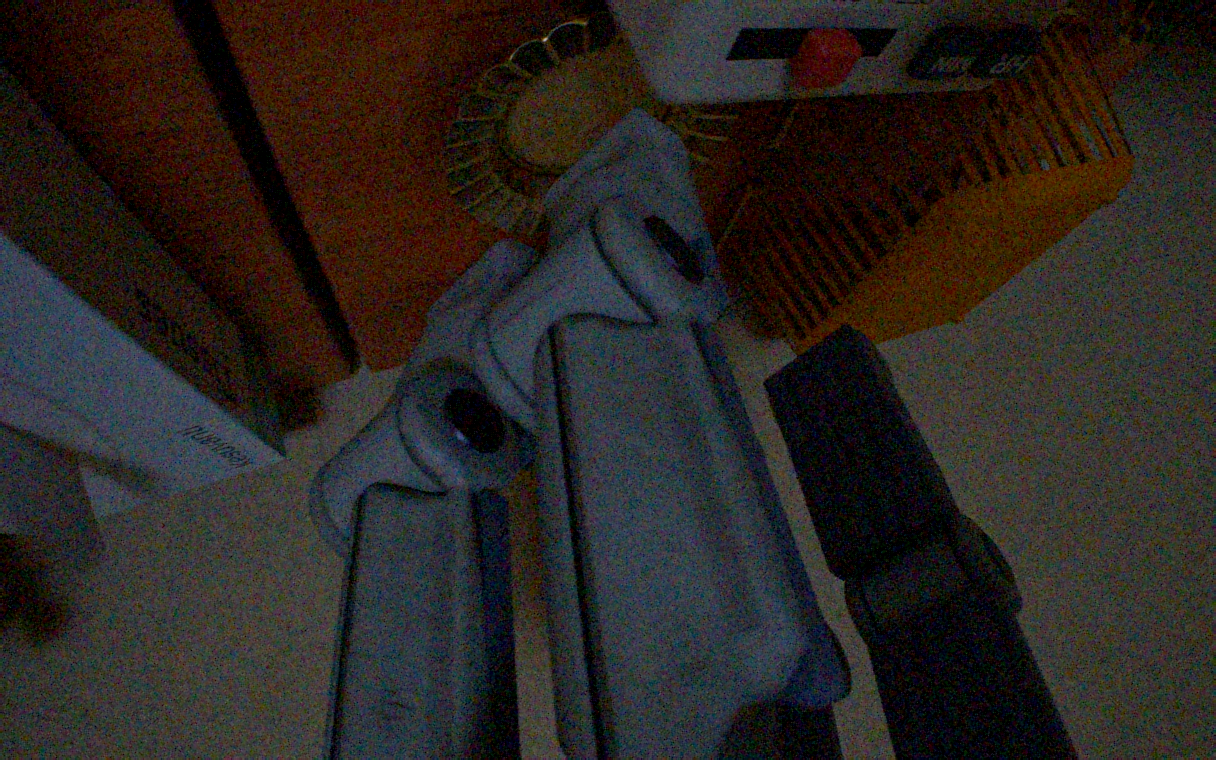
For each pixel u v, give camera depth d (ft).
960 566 0.322
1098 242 1.738
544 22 0.699
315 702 1.107
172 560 1.153
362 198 0.841
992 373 1.535
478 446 0.255
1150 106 1.996
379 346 1.192
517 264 0.373
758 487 0.169
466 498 0.242
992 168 0.835
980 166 1.221
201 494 1.202
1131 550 1.421
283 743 1.076
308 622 1.152
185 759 1.042
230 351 0.920
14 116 0.512
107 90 0.579
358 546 0.234
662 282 0.204
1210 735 1.288
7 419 0.666
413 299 1.093
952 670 0.291
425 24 0.650
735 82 0.506
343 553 0.267
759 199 1.107
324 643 1.143
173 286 0.780
